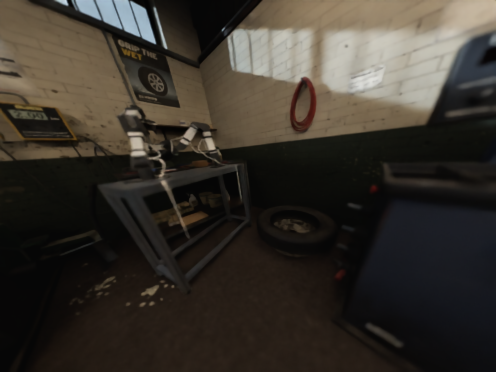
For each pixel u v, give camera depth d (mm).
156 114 1403
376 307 473
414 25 630
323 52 864
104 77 1103
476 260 279
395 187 302
